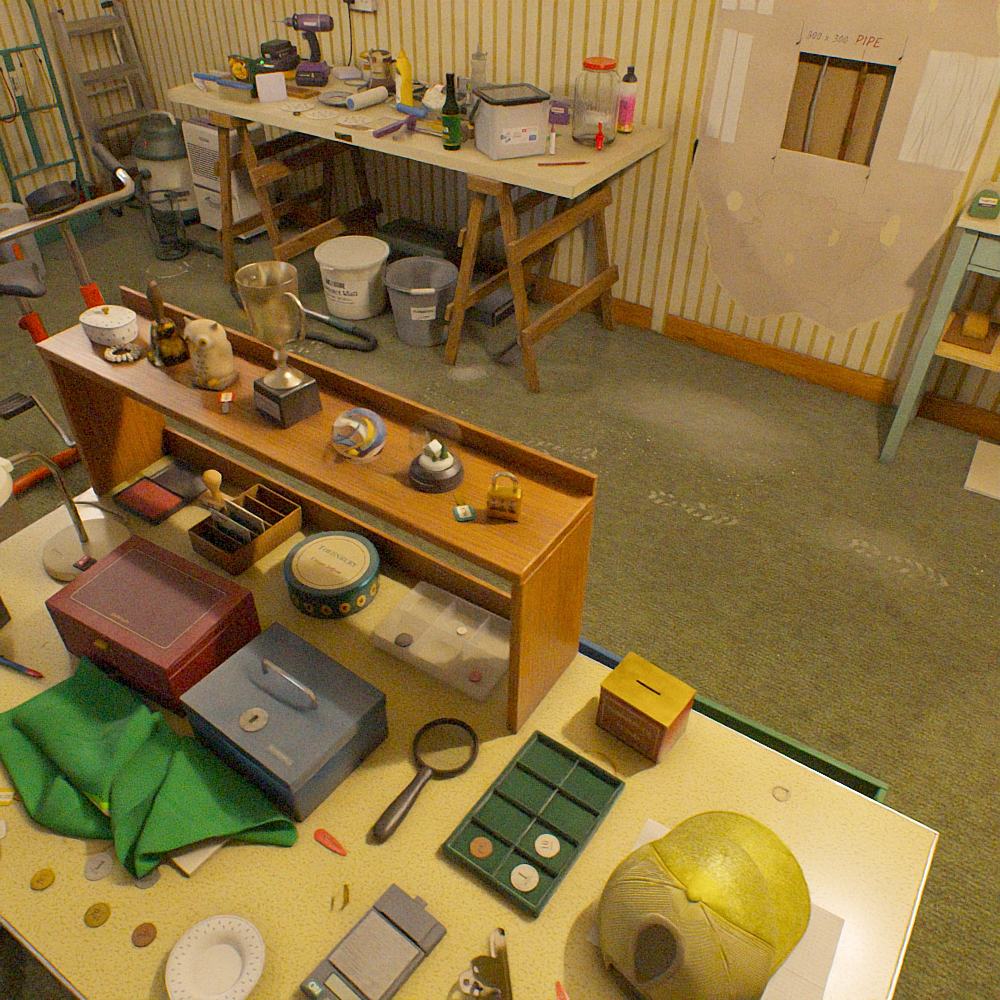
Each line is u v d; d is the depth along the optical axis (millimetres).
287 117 3036
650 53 2914
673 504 2654
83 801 1013
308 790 997
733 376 3245
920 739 2002
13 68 3692
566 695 1169
